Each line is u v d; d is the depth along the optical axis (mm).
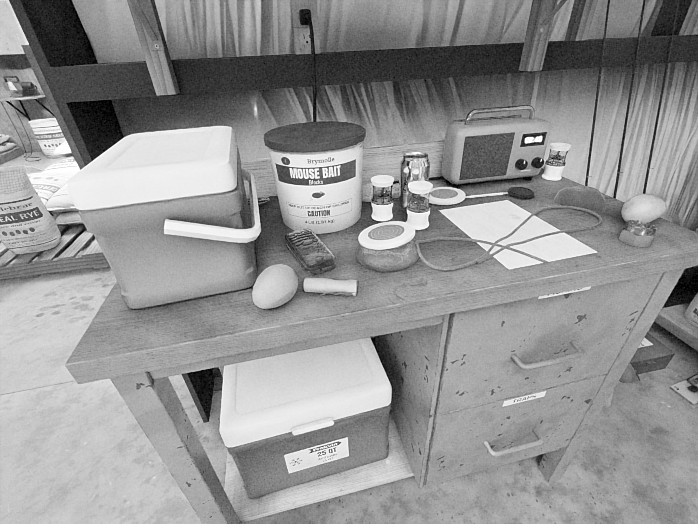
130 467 1191
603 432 1229
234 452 799
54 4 723
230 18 871
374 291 535
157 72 686
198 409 1276
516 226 699
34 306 1993
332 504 1070
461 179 865
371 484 953
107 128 872
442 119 1117
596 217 721
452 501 1064
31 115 5102
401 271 579
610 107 1228
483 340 638
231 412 795
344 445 910
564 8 1042
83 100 715
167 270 495
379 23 953
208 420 1322
